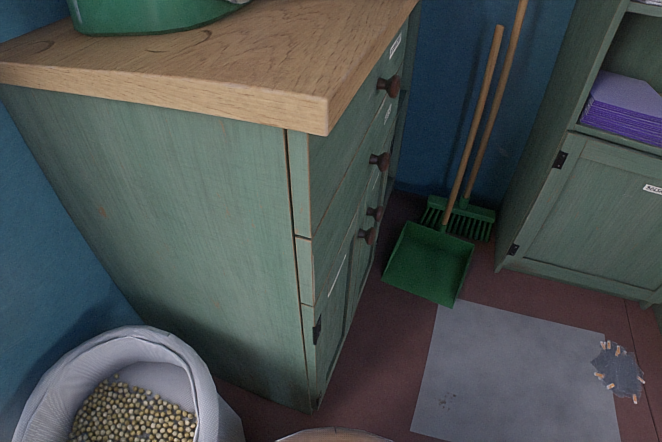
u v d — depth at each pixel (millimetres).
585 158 786
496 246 1240
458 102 1143
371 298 1118
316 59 273
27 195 467
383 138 662
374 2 419
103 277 665
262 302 478
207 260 453
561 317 1040
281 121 249
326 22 348
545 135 932
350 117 378
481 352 973
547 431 789
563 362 927
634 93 764
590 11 693
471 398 876
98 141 368
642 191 771
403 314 1075
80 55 310
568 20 839
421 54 1081
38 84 320
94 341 561
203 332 673
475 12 931
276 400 861
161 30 329
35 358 523
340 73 254
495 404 857
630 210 819
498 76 1032
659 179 726
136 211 440
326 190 358
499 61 1000
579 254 981
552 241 991
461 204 1218
